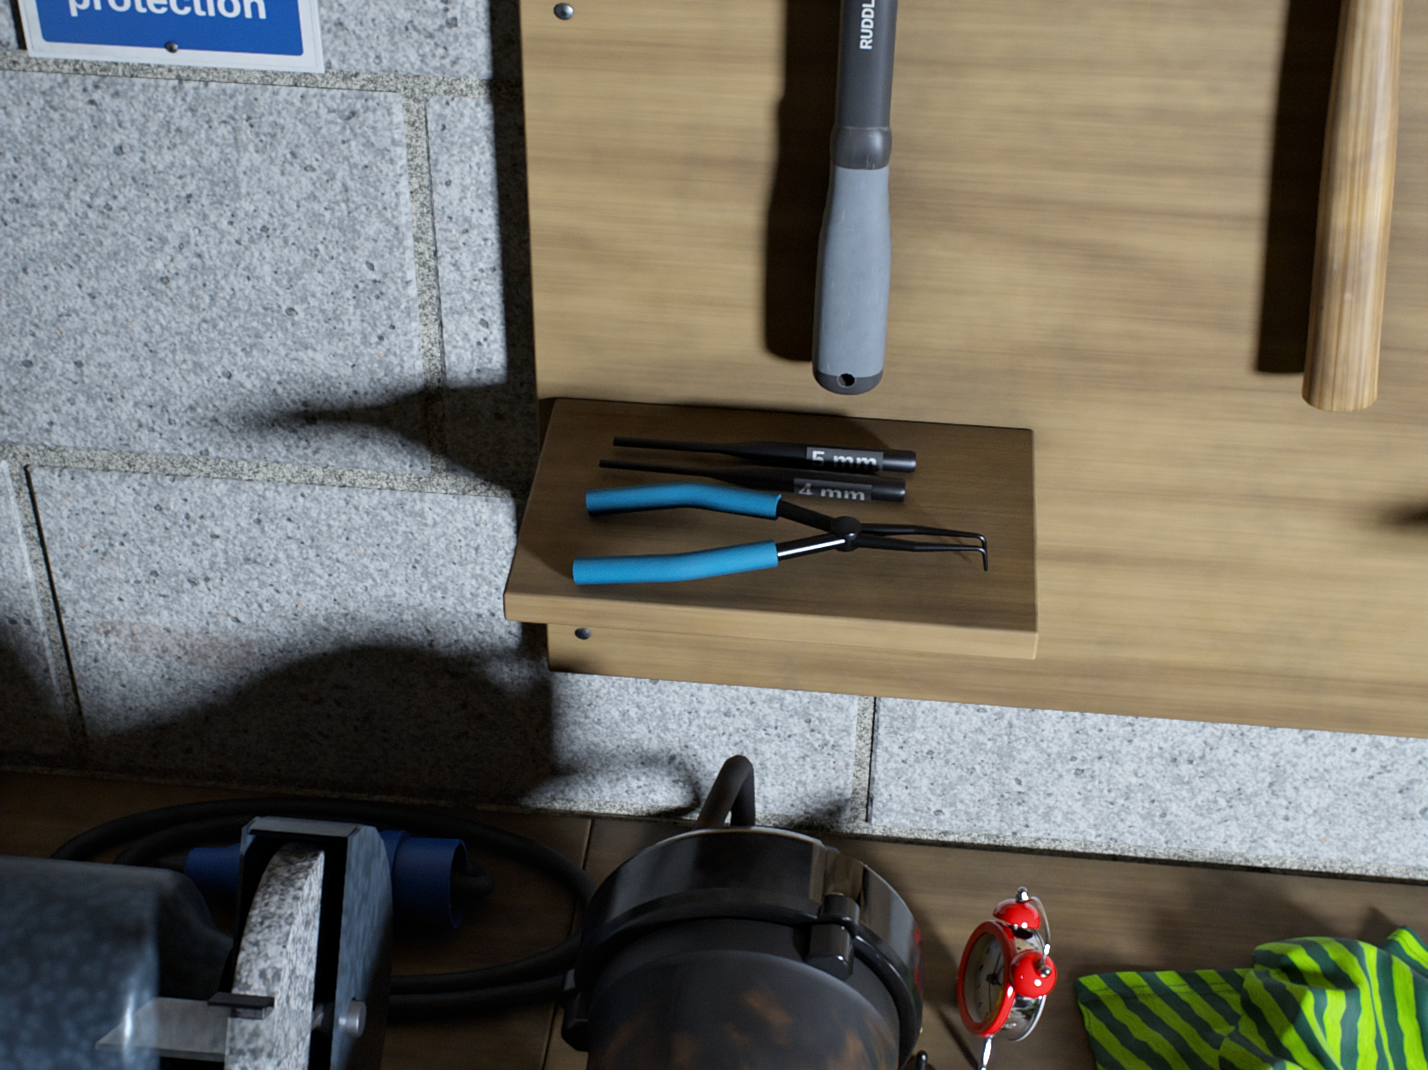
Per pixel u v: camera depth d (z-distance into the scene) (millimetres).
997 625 949
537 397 1081
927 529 974
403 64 1000
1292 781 1211
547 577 971
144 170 1047
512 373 1098
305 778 1289
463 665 1221
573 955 1182
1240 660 1137
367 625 1210
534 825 1269
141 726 1274
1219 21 927
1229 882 1240
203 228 1063
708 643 1166
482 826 1251
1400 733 1156
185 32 994
